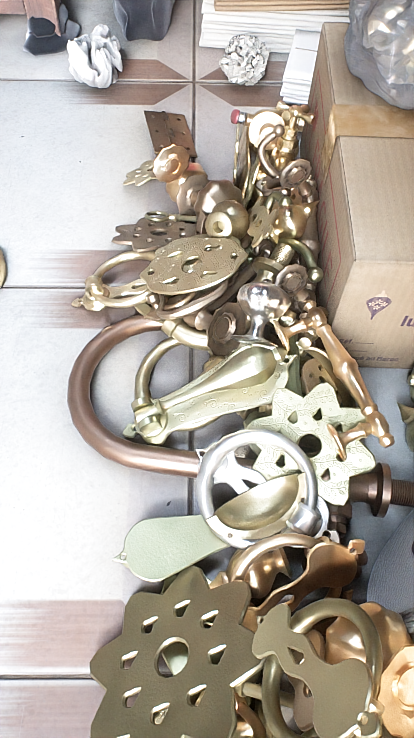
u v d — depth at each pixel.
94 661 0.460
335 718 0.307
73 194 0.749
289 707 0.373
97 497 0.543
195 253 0.600
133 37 0.925
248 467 0.525
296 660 0.386
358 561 0.465
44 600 0.495
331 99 0.594
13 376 0.608
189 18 0.970
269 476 0.514
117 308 0.656
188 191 0.700
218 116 0.838
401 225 0.496
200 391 0.536
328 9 0.865
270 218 0.553
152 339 0.635
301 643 0.359
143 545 0.488
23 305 0.656
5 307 0.654
